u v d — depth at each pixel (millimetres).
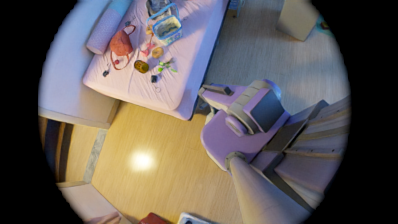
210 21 967
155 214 1204
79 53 1032
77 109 1143
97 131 1580
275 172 325
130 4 1178
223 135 559
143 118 1485
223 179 1168
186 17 992
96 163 1472
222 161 535
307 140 284
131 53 1019
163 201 1222
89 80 1053
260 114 364
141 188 1296
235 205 1092
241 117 382
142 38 1036
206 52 1065
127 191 1316
